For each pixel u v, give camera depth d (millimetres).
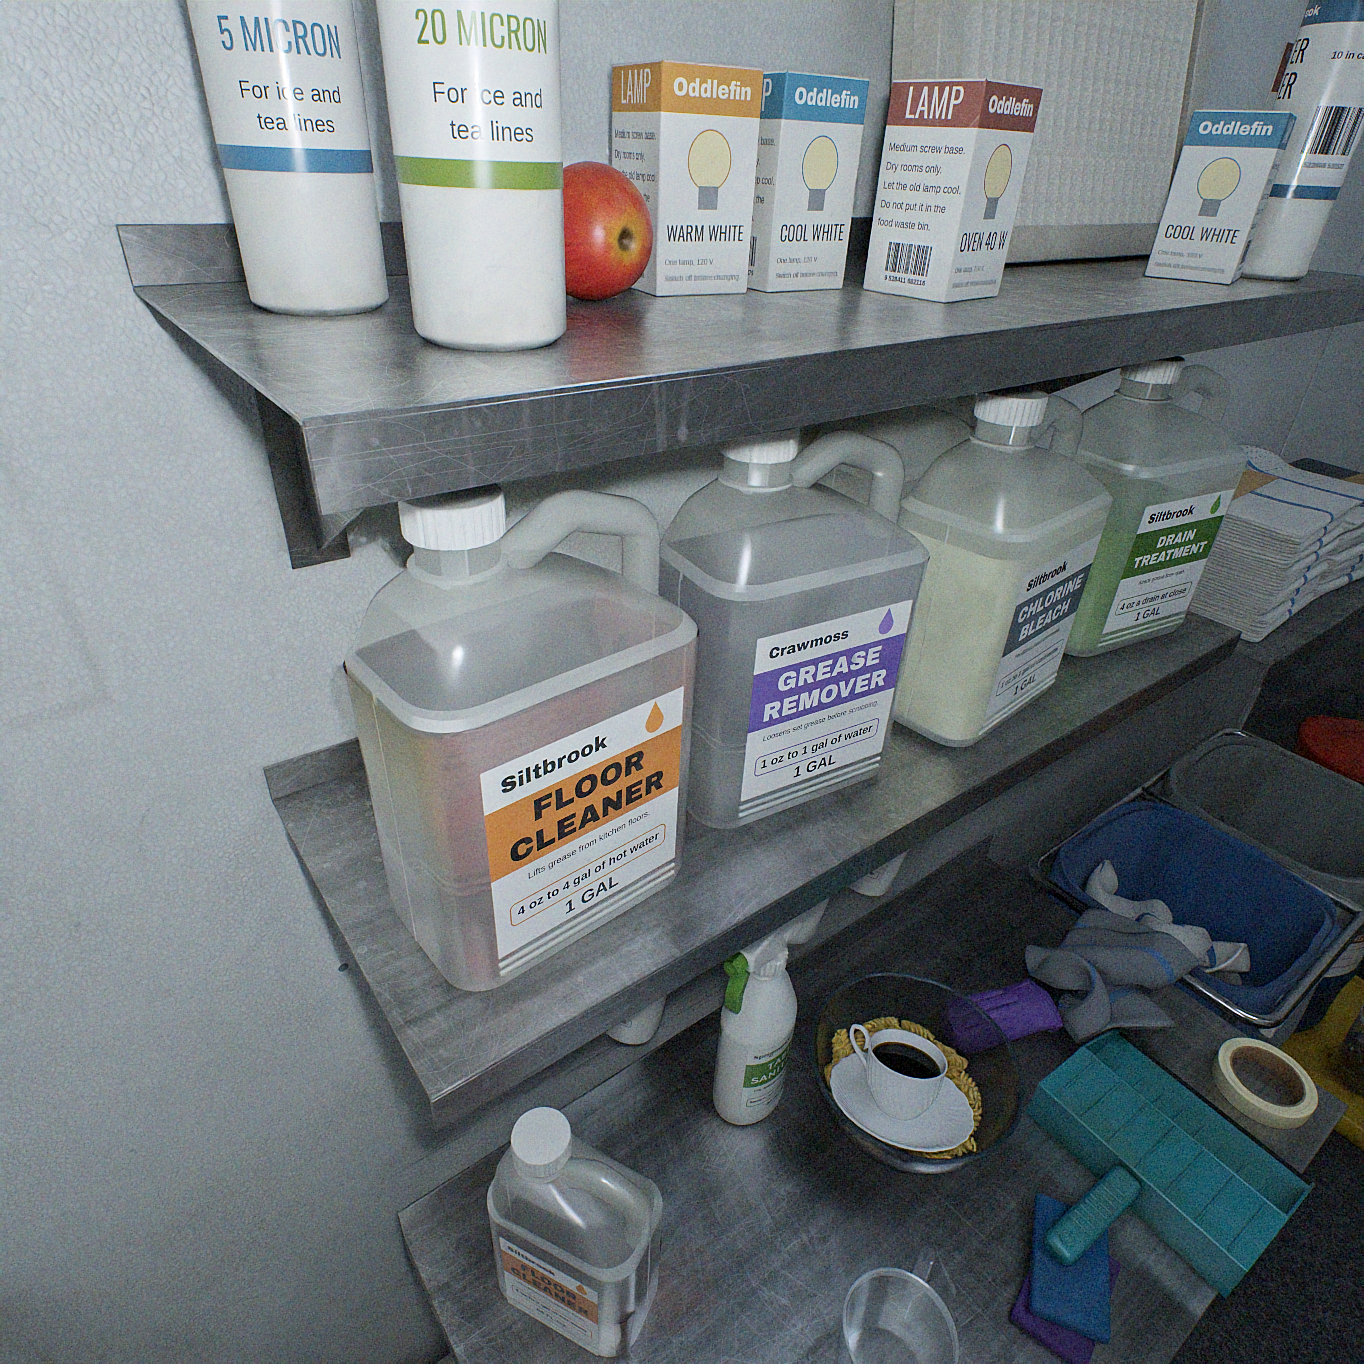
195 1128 759
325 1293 985
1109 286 642
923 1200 908
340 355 344
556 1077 1075
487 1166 891
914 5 619
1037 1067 1046
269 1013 751
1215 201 663
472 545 405
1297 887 1407
